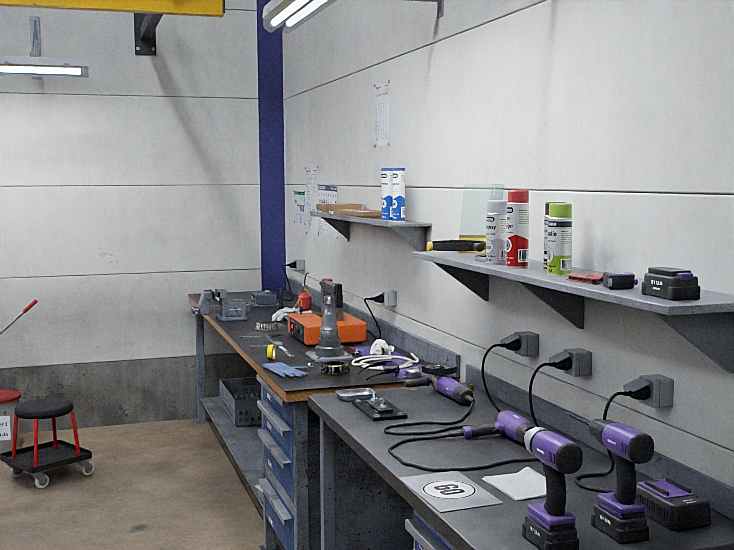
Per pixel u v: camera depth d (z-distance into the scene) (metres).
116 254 6.054
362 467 3.556
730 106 2.051
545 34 2.831
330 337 3.917
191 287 6.234
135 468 5.246
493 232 2.781
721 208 2.092
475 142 3.353
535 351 2.948
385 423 2.894
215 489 4.884
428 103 3.778
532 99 2.927
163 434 5.941
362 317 4.699
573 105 2.690
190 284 6.230
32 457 5.092
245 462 4.784
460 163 3.490
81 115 5.895
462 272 3.250
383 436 2.748
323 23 5.276
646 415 2.415
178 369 6.266
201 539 4.208
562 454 1.829
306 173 5.792
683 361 2.245
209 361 6.329
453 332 3.618
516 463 2.483
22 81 5.762
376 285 4.527
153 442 5.762
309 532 3.514
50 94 5.823
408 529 2.341
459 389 3.126
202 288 6.259
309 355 3.952
